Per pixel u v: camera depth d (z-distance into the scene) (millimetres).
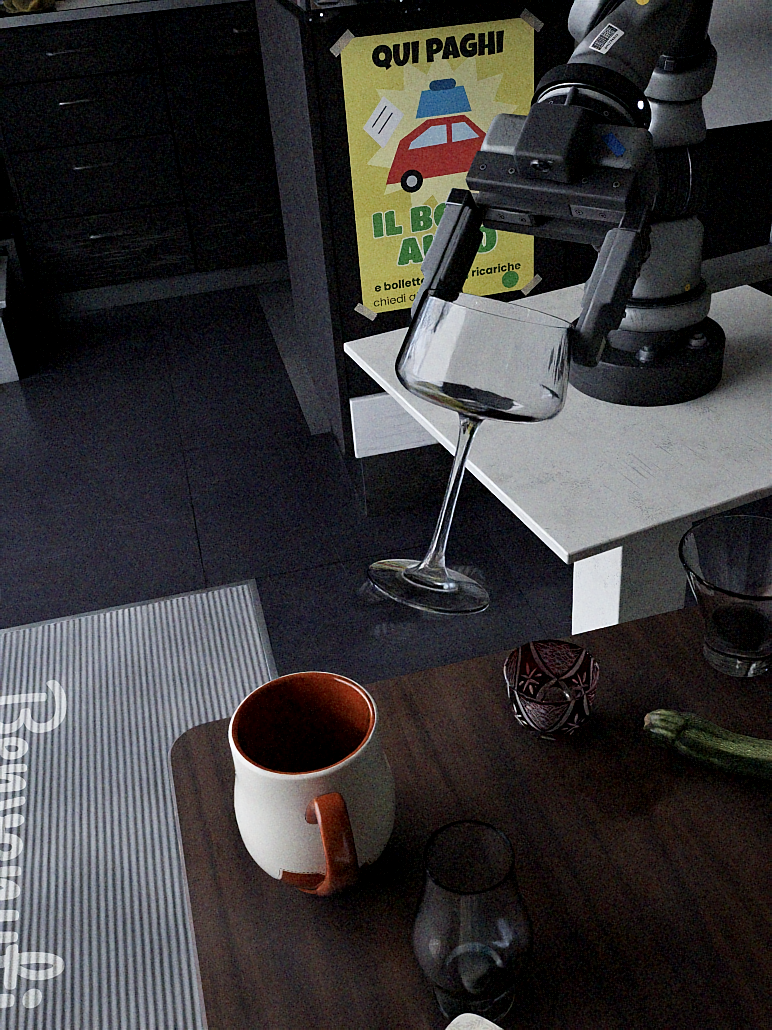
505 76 1846
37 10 3015
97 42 3070
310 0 1740
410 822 705
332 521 2375
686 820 691
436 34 1783
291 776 586
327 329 2063
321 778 587
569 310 1346
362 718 649
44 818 1717
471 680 815
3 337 3031
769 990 590
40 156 3191
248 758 599
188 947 1501
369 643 2019
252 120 3282
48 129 3158
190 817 722
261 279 3613
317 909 654
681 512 956
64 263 3370
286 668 1976
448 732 771
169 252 3431
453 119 1863
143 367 3125
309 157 1874
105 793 1752
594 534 937
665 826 688
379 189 1896
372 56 1777
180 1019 1411
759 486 982
